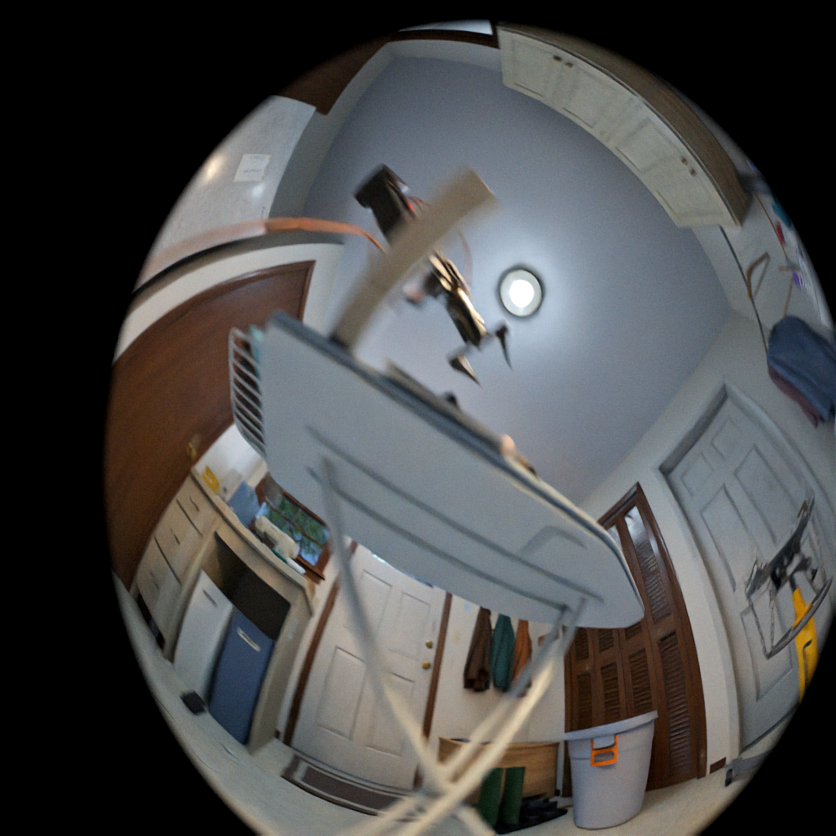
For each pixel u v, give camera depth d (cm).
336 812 26.0
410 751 19.3
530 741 139.2
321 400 31.5
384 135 73.5
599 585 50.0
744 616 57.6
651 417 179.9
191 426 57.5
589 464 217.1
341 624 133.9
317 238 109.5
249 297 69.6
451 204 19.2
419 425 32.3
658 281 117.3
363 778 71.3
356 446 35.6
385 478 38.5
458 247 132.6
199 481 64.9
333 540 31.3
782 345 36.6
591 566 45.8
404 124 69.1
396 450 35.1
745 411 91.8
